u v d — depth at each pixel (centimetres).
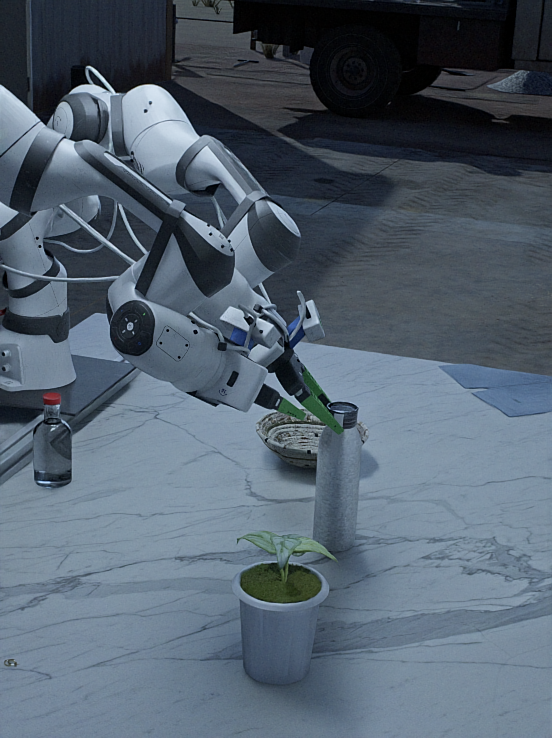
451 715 159.7
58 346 245.6
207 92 1210.5
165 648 170.9
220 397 166.3
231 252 165.9
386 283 617.8
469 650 174.0
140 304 158.8
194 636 174.1
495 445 241.8
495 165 923.4
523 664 171.4
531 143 1019.3
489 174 890.3
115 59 1161.1
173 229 162.4
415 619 181.0
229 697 161.1
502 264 661.8
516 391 268.9
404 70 1169.1
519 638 177.5
